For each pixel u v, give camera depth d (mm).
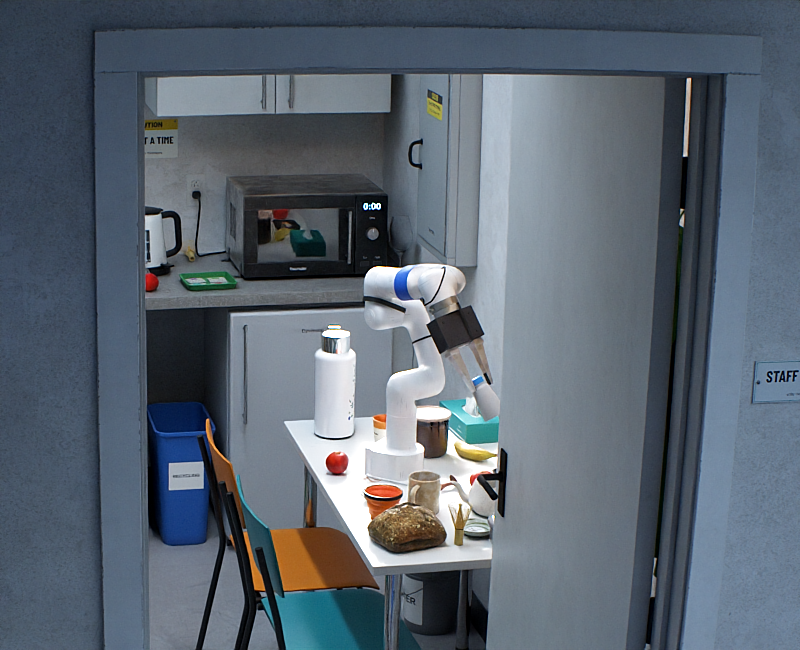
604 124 3311
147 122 6456
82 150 2736
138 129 2740
